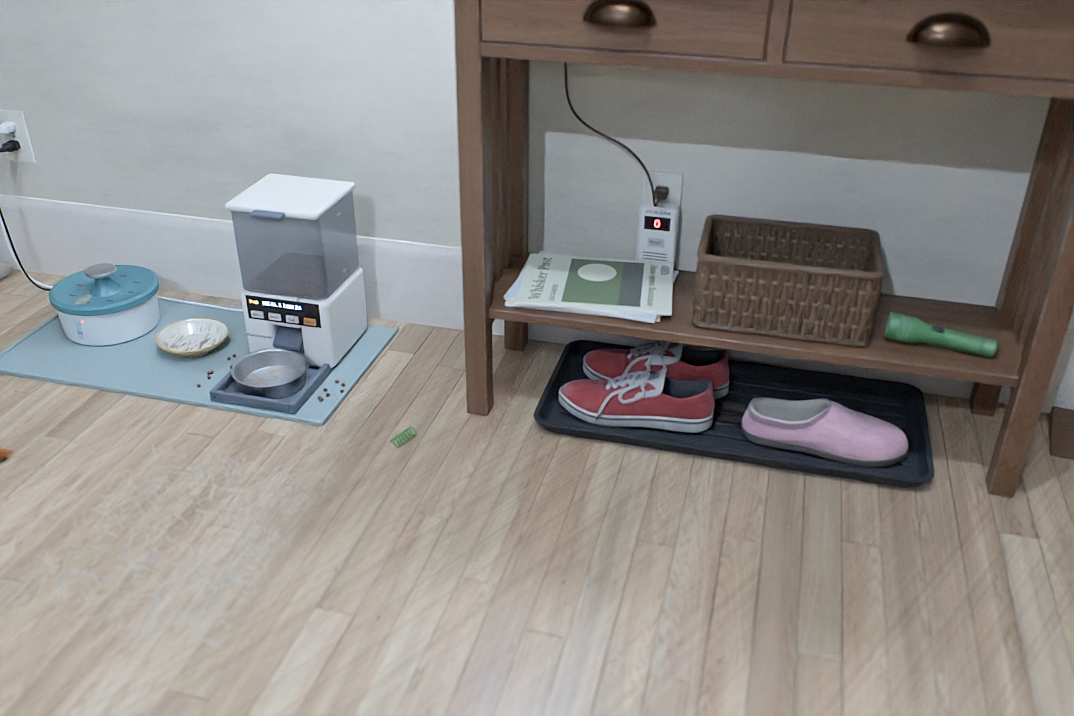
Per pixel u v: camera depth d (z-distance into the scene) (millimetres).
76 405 1793
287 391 1797
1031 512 1550
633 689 1243
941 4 1263
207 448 1681
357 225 2006
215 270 2137
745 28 1338
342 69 1848
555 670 1268
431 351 1971
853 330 1566
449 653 1292
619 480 1612
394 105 1857
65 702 1219
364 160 1930
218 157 2012
